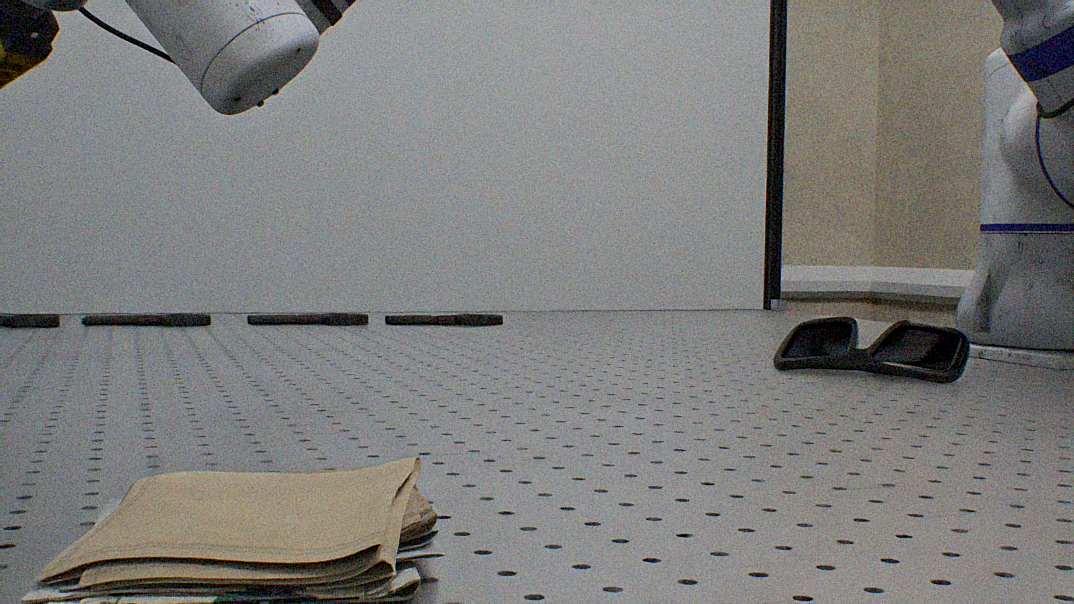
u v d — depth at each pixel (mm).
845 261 2004
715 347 1150
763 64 1803
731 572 363
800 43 1949
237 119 1532
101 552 330
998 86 1081
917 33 1910
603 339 1224
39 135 1449
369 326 1353
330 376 861
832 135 1981
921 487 495
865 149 2007
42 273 1459
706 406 733
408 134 1613
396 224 1614
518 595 336
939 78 1859
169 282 1513
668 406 731
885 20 1988
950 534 414
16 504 437
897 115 1960
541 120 1680
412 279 1626
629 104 1727
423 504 364
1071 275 1030
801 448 586
